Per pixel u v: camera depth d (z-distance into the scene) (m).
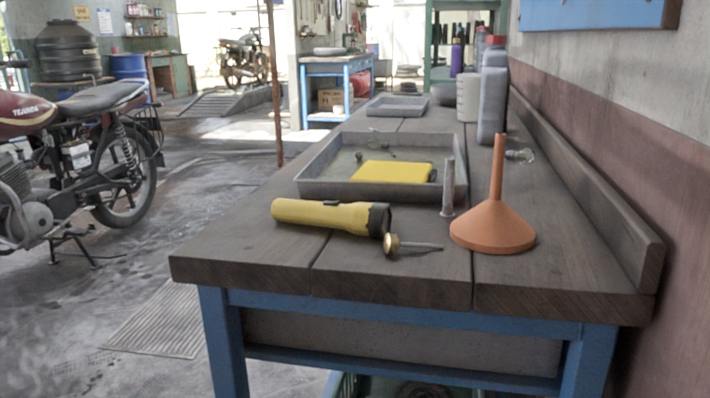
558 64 1.038
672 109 0.472
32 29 6.238
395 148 1.081
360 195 0.747
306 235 0.626
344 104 5.814
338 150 1.070
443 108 1.657
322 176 0.878
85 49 6.185
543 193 0.772
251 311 0.671
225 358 0.641
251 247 0.592
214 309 0.615
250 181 3.707
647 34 0.544
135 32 8.191
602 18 0.666
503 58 1.057
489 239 0.567
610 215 0.567
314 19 5.703
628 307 0.474
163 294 2.082
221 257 0.568
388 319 0.568
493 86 1.054
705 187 0.401
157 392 1.504
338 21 7.044
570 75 0.922
